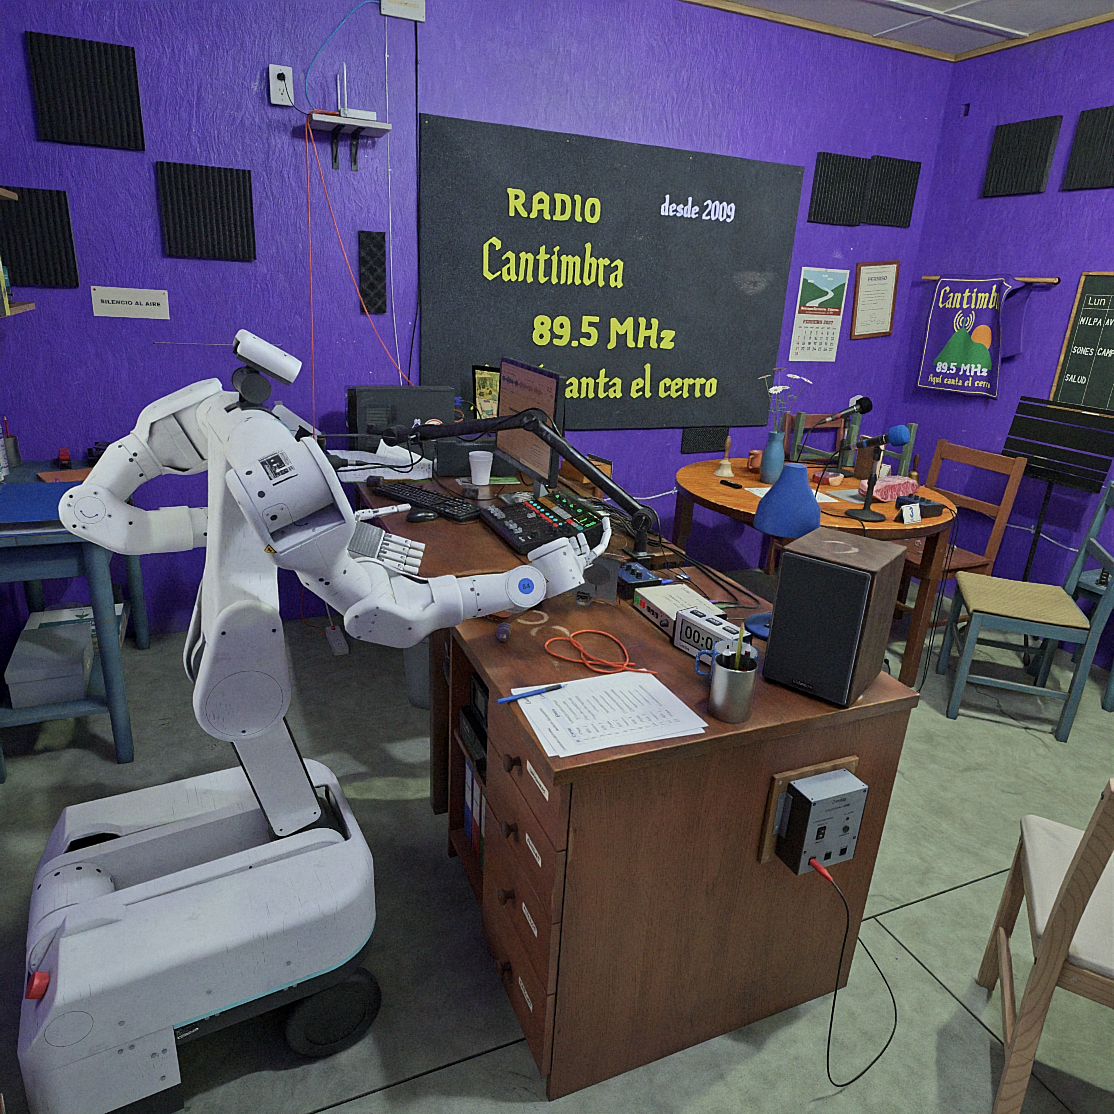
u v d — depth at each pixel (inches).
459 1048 60.61
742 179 138.07
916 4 123.36
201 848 61.54
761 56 133.11
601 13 120.67
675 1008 59.33
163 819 61.68
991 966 67.87
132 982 48.56
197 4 100.82
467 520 92.67
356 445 117.02
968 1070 61.22
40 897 54.36
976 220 146.96
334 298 118.79
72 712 88.07
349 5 107.38
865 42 139.37
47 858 60.87
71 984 47.32
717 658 53.48
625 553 84.75
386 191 116.82
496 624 65.50
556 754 47.90
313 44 107.20
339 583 48.35
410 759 96.31
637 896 53.53
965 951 72.49
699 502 110.59
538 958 54.26
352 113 105.08
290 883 56.02
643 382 143.17
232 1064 58.39
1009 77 138.79
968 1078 60.58
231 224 109.18
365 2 107.46
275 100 106.26
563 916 51.31
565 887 50.52
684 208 135.32
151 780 89.64
